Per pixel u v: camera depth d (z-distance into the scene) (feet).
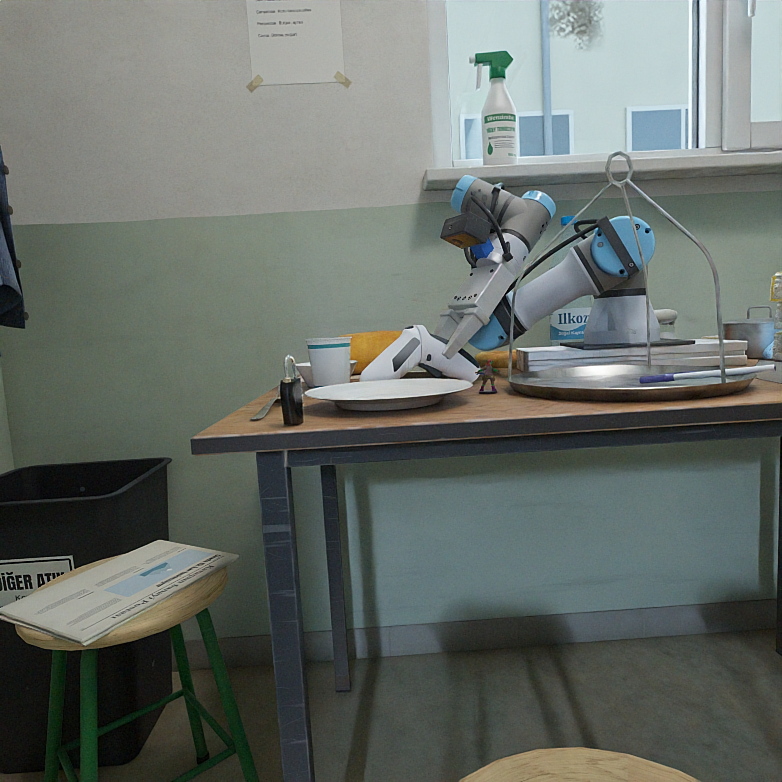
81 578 2.882
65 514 3.324
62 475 4.263
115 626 2.412
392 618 4.633
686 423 1.829
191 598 2.647
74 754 3.582
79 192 4.187
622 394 1.974
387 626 4.633
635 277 3.130
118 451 4.405
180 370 4.354
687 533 4.641
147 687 3.831
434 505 4.541
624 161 4.042
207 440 1.781
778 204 4.373
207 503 4.475
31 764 3.582
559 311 3.887
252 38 4.109
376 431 1.796
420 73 4.179
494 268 2.827
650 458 4.560
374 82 4.174
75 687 3.507
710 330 4.463
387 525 4.545
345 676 4.214
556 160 4.424
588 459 4.543
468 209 2.860
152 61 4.106
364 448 1.979
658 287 4.411
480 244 2.833
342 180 4.243
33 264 4.230
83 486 4.273
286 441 1.790
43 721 3.537
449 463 4.507
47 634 2.389
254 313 4.326
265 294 4.313
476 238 2.748
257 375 4.378
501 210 2.960
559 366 3.118
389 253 4.312
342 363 2.739
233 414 2.237
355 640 4.629
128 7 4.061
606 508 4.593
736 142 4.386
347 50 4.144
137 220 4.223
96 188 4.188
